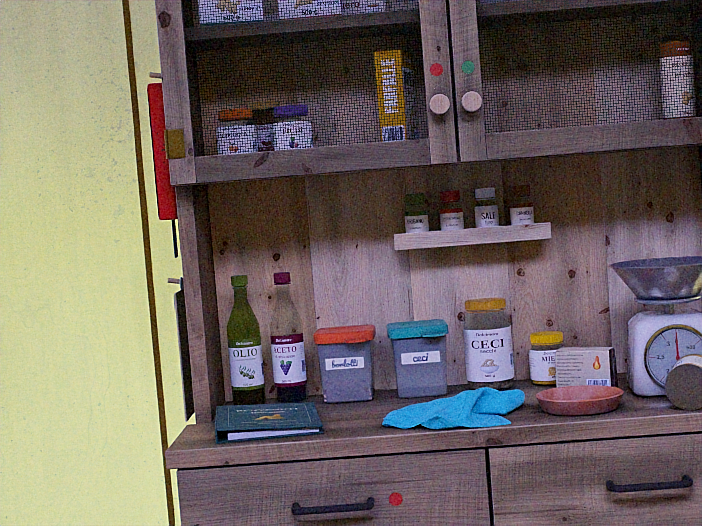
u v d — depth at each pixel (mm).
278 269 2440
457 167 2418
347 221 2430
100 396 2534
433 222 2426
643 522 2019
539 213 2420
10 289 2526
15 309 2528
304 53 2411
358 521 2031
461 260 2430
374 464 2024
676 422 2000
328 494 2029
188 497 2036
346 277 2438
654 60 2167
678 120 2160
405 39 2404
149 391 2530
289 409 2216
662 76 2283
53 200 2511
